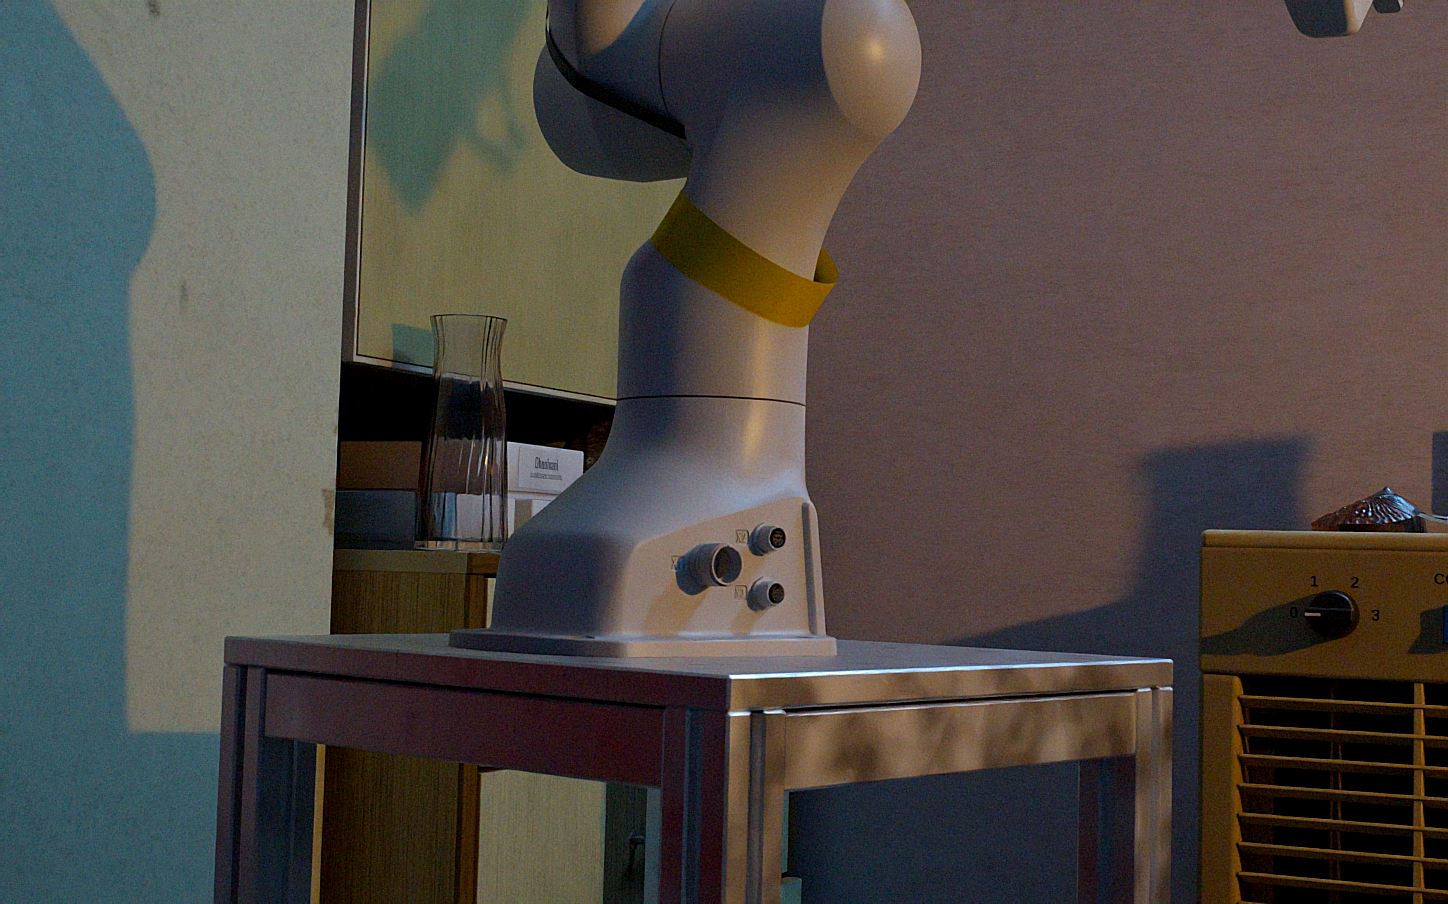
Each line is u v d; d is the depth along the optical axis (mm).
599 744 916
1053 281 2148
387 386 1940
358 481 1927
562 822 1755
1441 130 1979
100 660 1416
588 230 2043
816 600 1097
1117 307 2114
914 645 1249
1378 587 1354
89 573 1406
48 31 1374
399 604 1659
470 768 1627
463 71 1837
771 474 1097
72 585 1392
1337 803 1396
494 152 1883
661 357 1100
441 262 1803
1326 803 1442
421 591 1650
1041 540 2133
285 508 1602
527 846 1702
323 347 1647
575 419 2330
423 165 1778
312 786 1118
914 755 964
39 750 1363
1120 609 2090
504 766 959
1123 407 2104
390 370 1759
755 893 875
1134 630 2082
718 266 1089
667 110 1121
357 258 1692
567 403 2092
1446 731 1428
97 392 1414
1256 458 2038
